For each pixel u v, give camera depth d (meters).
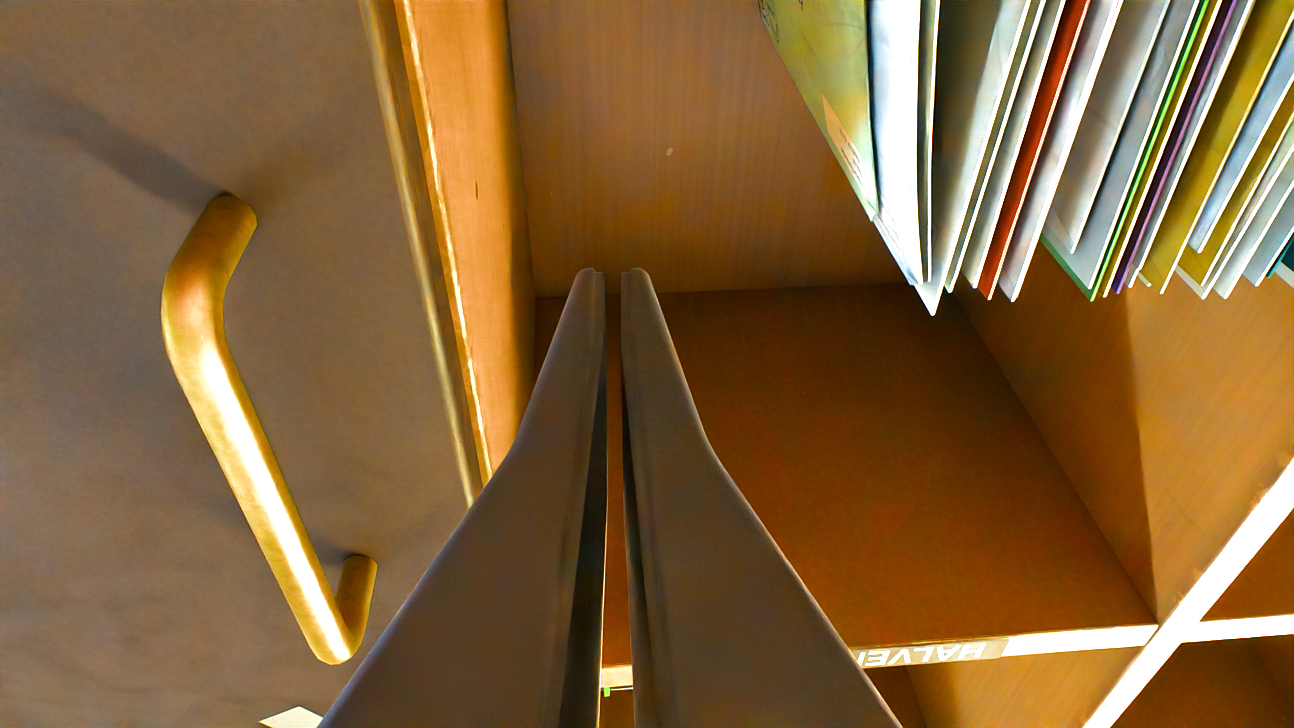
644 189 0.496
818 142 0.486
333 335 0.191
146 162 0.159
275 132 0.158
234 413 0.157
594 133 0.469
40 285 0.175
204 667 0.278
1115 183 0.227
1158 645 0.375
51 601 0.247
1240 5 0.197
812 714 0.053
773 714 0.053
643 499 0.067
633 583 0.080
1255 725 0.638
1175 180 0.226
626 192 0.496
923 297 0.251
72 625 0.256
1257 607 0.372
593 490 0.076
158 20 0.143
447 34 0.213
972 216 0.227
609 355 0.499
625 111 0.462
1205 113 0.214
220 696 0.291
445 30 0.210
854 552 0.392
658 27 0.433
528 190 0.489
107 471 0.213
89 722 0.295
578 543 0.063
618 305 0.537
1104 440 0.397
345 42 0.148
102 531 0.228
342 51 0.149
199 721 0.301
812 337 0.514
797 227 0.524
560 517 0.064
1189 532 0.343
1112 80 0.217
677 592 0.060
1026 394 0.466
